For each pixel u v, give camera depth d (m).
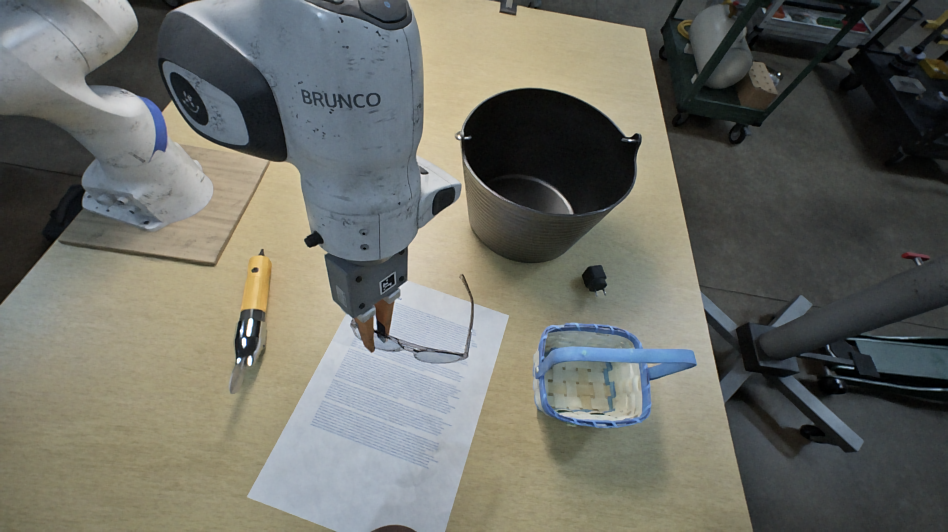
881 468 1.598
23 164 1.866
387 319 0.435
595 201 0.862
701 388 0.765
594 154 0.856
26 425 0.617
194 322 0.720
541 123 0.876
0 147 1.899
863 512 1.507
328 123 0.225
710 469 0.692
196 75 0.232
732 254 2.072
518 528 0.615
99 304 0.719
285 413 0.661
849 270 2.106
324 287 0.783
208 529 0.575
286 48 0.208
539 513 0.629
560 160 0.926
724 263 2.035
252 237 0.822
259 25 0.214
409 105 0.239
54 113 0.564
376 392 0.694
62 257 0.756
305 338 0.728
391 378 0.709
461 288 0.816
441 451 0.658
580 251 0.898
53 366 0.661
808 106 2.850
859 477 1.570
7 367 0.654
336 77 0.208
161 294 0.740
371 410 0.678
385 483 0.626
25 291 0.718
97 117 0.604
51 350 0.673
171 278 0.758
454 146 1.022
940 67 2.788
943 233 2.325
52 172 1.861
